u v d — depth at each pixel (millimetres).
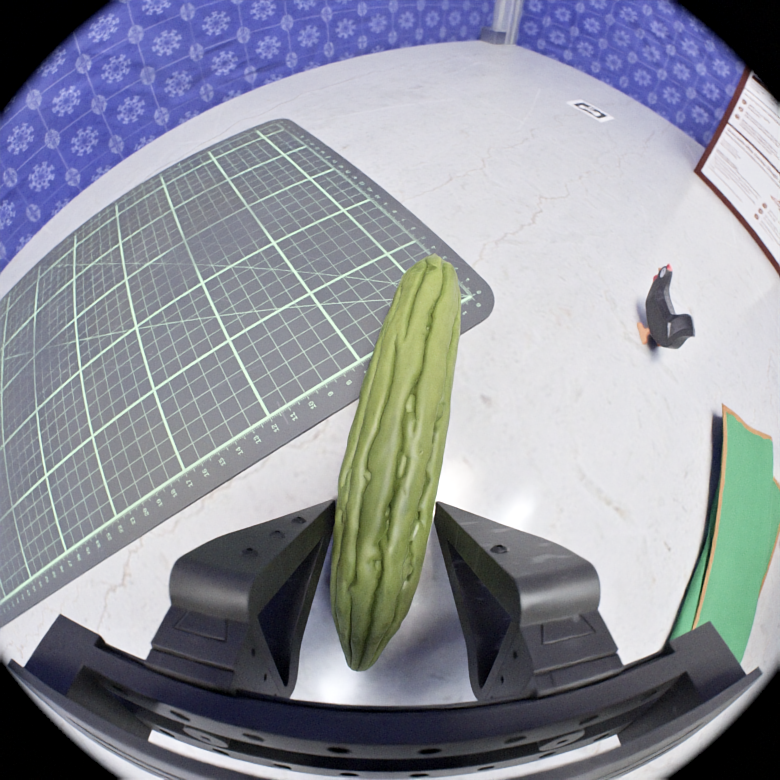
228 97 321
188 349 177
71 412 160
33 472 143
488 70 376
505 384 176
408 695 117
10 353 176
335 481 156
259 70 316
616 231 230
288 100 311
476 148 264
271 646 82
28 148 163
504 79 361
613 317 195
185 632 53
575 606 60
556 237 221
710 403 174
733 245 249
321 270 199
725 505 137
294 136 266
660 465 159
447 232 217
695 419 169
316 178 236
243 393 168
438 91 322
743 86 149
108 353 176
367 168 245
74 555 128
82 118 197
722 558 128
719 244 245
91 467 148
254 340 180
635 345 188
